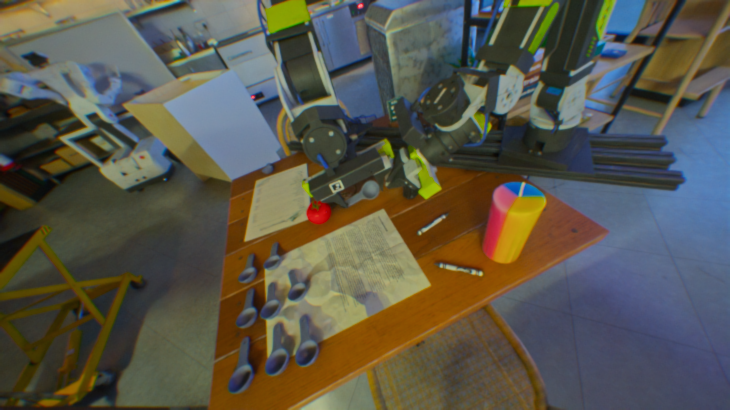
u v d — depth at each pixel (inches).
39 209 119.35
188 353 48.69
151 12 124.96
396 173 18.71
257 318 18.64
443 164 25.45
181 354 48.90
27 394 37.26
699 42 56.32
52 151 142.88
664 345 33.19
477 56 14.45
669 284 37.82
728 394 29.03
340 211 24.81
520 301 41.01
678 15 53.63
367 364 14.74
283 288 19.94
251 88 140.81
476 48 131.44
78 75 84.83
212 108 70.26
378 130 32.39
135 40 108.94
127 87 117.90
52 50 101.98
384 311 16.71
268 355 16.49
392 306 16.81
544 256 16.74
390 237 20.98
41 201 126.23
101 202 108.24
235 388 15.18
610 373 32.51
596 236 16.86
